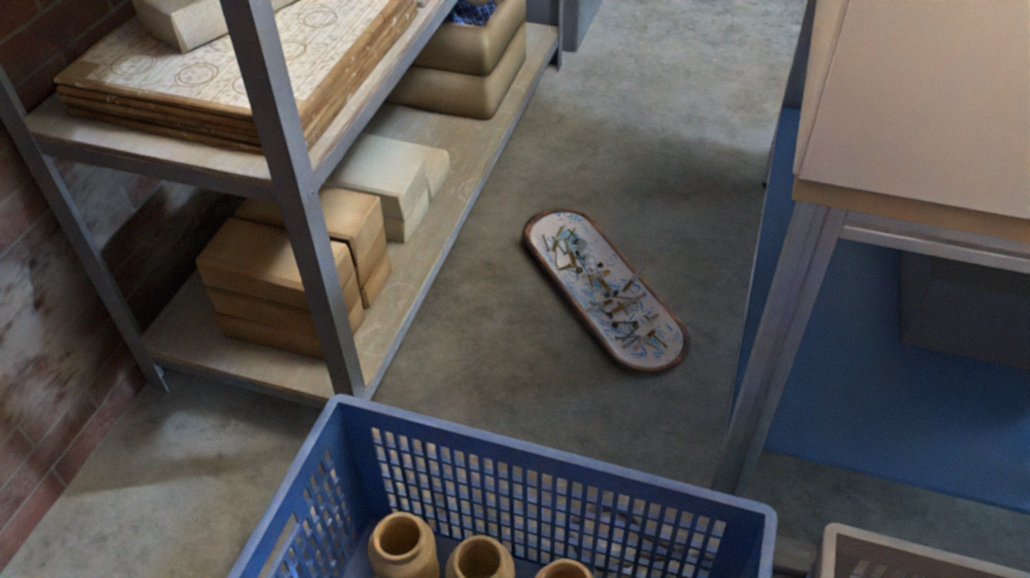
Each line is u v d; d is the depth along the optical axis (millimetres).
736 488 1226
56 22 1215
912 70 692
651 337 1630
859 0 665
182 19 1129
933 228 812
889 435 1217
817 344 1337
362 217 1442
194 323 1539
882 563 834
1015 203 749
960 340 1293
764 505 842
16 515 1342
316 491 935
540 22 2347
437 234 1695
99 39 1301
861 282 1429
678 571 975
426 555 973
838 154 768
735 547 898
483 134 1926
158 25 1160
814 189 810
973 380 1283
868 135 746
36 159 1182
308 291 1207
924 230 817
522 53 2093
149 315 1560
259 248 1393
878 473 1176
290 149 1015
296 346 1463
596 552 1004
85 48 1277
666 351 1611
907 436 1216
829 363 1310
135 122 1139
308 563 956
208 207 1667
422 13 1356
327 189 1495
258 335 1474
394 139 1917
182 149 1115
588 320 1636
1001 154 720
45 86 1220
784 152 1679
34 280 1276
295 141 1023
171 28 1136
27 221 1240
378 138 1813
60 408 1387
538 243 1818
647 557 1077
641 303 1693
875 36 682
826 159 776
